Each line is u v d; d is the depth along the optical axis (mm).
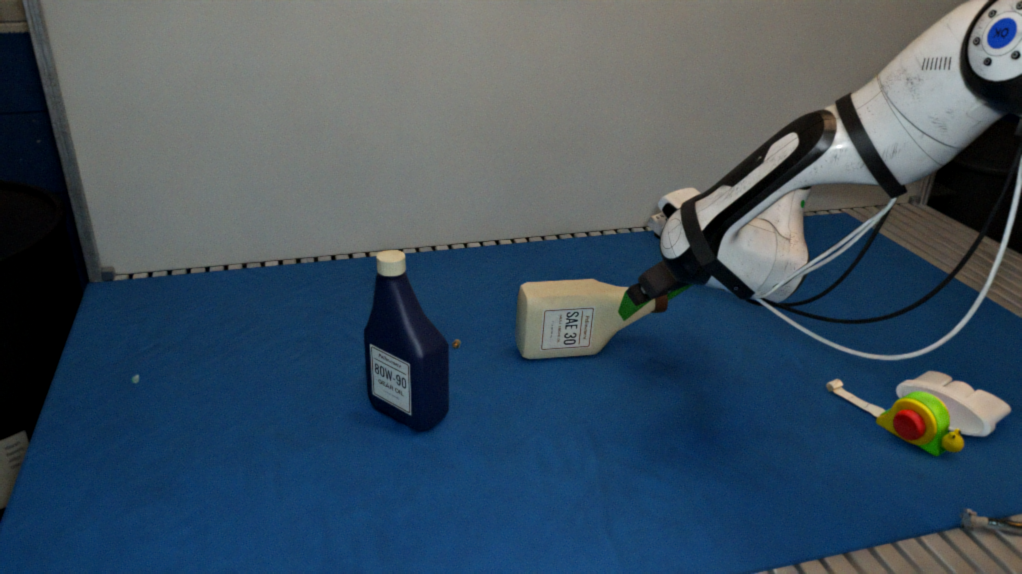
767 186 833
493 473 980
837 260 1551
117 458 982
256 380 1137
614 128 1543
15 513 896
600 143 1549
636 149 1577
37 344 1619
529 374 1172
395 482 960
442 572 841
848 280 1476
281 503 923
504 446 1026
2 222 1687
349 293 1371
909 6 1599
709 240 889
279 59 1314
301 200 1436
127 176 1333
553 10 1403
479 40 1391
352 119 1393
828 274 1495
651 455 1019
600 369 1189
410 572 840
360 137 1412
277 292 1366
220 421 1052
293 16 1290
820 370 1206
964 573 864
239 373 1150
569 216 1606
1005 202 2179
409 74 1385
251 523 894
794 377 1187
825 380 1183
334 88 1360
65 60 1228
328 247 1492
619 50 1472
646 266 1501
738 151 1646
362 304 1339
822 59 1600
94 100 1266
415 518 909
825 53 1596
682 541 891
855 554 883
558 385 1149
